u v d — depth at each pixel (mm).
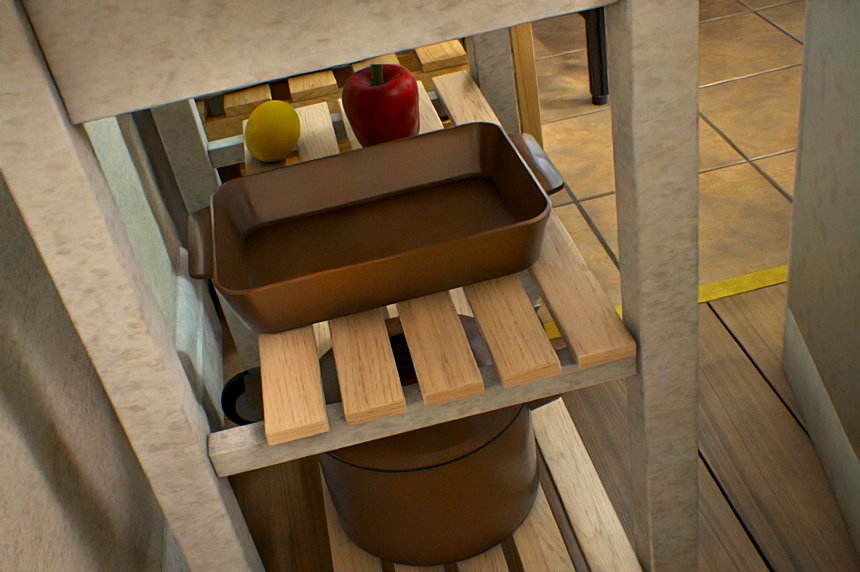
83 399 862
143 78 543
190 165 1124
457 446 836
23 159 543
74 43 525
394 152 917
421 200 913
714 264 1527
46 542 698
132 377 639
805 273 1141
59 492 748
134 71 540
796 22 2232
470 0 552
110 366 631
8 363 710
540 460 1245
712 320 1417
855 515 1047
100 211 570
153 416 660
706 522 1124
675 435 765
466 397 705
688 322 701
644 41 572
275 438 693
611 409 1300
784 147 1784
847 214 961
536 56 2313
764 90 1982
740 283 1474
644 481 799
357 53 558
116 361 630
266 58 549
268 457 713
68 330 868
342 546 951
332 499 943
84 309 604
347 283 761
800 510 1116
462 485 855
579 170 1836
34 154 542
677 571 863
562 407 1060
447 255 764
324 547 1185
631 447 816
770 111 1905
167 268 1384
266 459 714
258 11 534
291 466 1310
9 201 797
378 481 851
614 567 880
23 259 796
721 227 1607
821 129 1016
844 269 991
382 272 761
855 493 1038
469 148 927
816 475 1154
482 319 757
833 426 1094
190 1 524
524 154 854
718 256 1543
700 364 1344
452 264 772
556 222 854
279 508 1251
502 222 858
